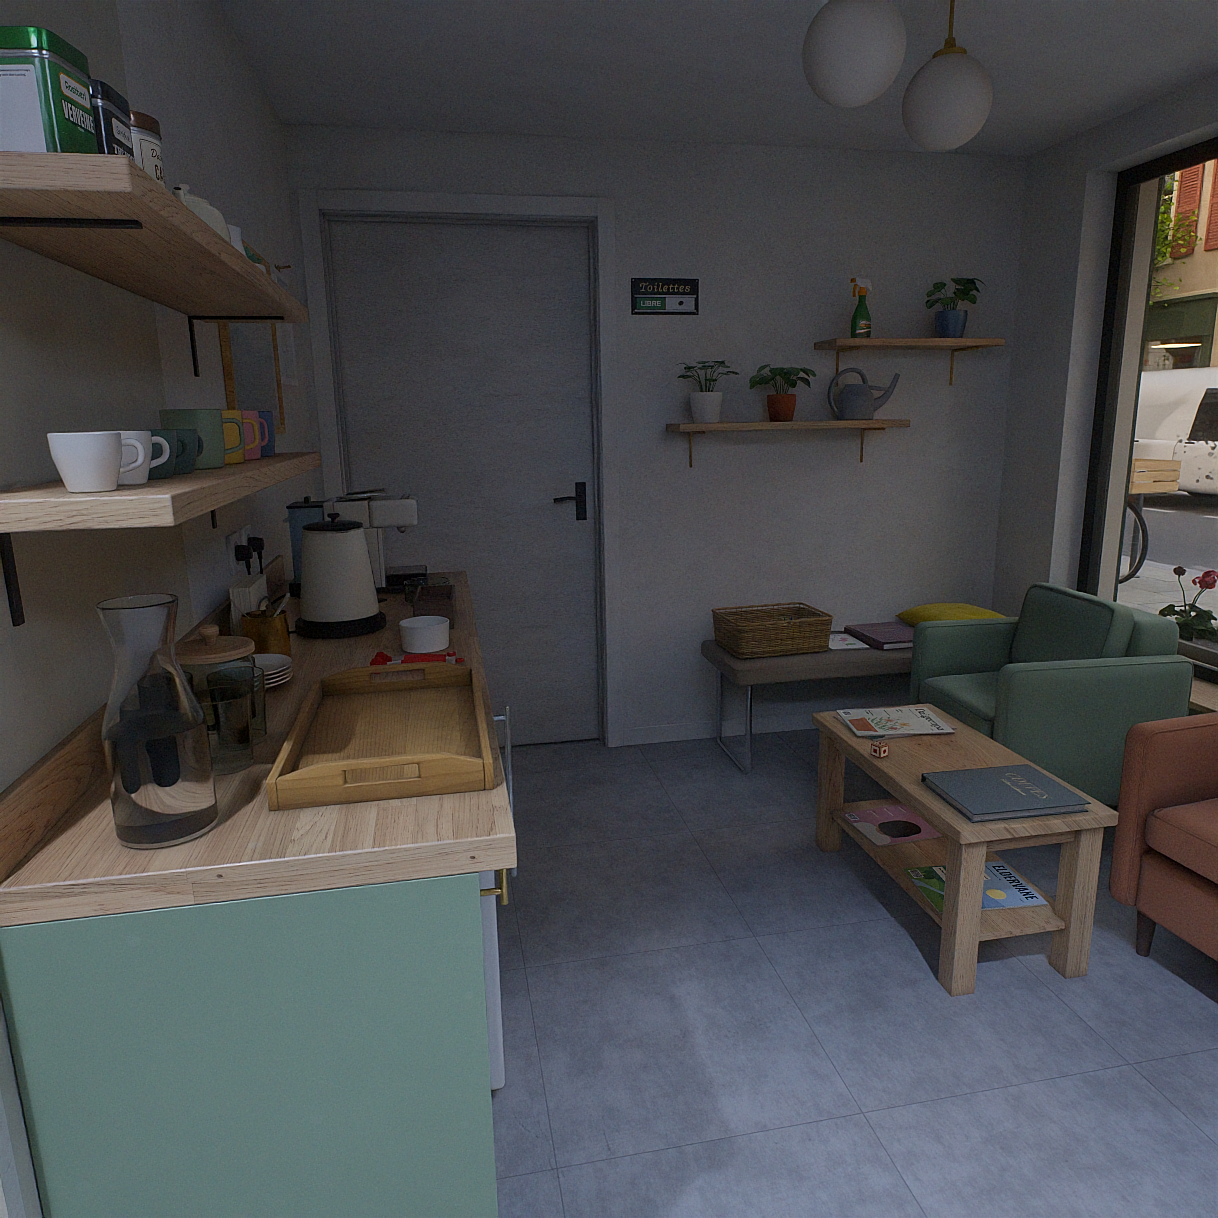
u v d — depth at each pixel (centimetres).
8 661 89.3
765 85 262.3
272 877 86.5
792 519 353.6
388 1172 96.1
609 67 246.7
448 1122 96.3
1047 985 205.4
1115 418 328.2
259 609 162.4
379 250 309.7
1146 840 202.9
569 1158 159.8
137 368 133.4
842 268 336.1
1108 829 280.7
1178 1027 190.8
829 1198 150.8
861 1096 173.1
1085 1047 185.3
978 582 376.6
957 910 197.2
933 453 359.8
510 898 246.5
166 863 85.8
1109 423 328.1
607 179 312.5
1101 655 264.5
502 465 333.9
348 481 321.1
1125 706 258.4
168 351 149.5
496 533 338.9
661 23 219.5
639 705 357.4
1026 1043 186.8
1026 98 277.1
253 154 235.7
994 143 323.6
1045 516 342.9
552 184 309.2
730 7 211.5
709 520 346.7
